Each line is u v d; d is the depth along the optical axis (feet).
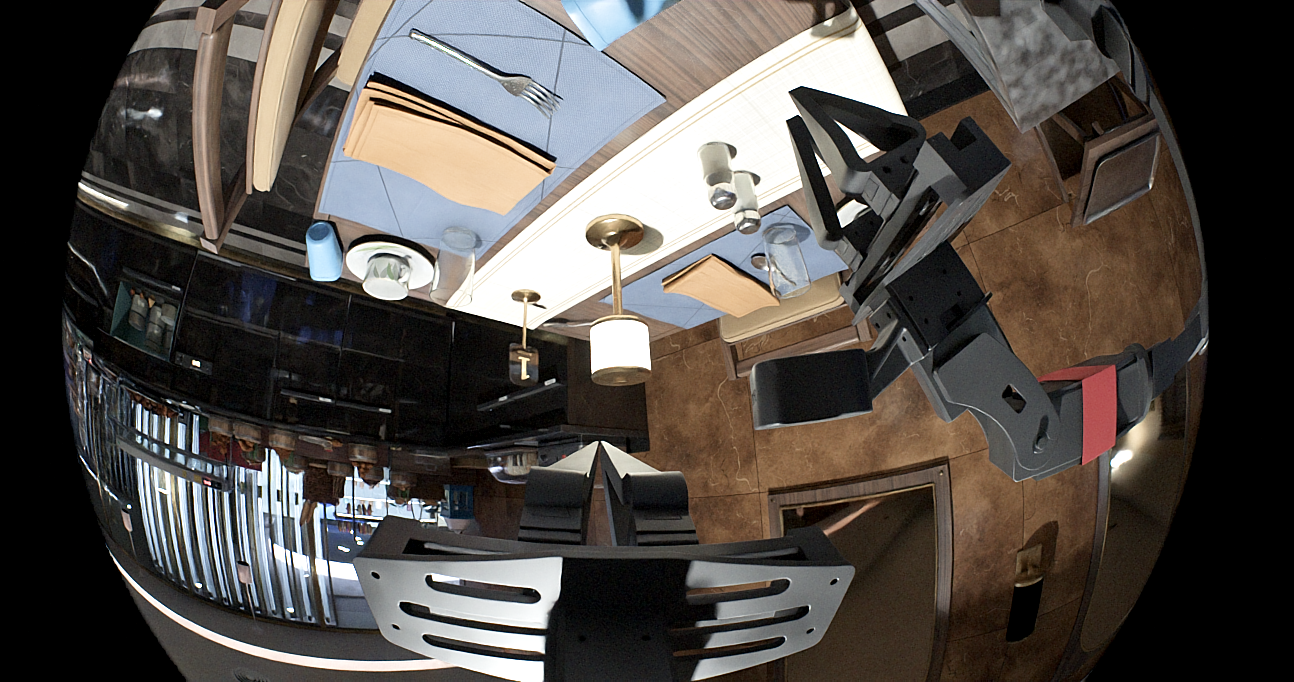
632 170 1.769
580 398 5.219
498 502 8.480
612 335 1.853
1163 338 1.161
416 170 1.555
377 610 0.297
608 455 0.604
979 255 3.200
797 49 1.167
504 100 1.335
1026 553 2.100
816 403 0.477
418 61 1.096
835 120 0.608
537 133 1.512
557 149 1.607
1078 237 2.288
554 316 3.227
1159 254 1.215
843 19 1.009
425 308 8.449
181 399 3.777
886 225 0.549
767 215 2.112
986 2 0.734
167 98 1.792
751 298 2.944
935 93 3.621
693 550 0.377
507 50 1.134
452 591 0.301
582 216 2.064
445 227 2.018
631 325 1.881
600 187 1.862
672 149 1.658
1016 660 1.543
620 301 2.035
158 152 2.417
